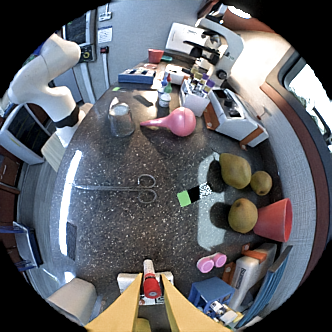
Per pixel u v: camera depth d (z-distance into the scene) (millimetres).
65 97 158
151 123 190
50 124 974
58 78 508
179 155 194
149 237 133
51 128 961
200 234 150
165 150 191
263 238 169
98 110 194
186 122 162
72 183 131
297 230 87
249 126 194
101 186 139
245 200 138
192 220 156
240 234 163
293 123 129
